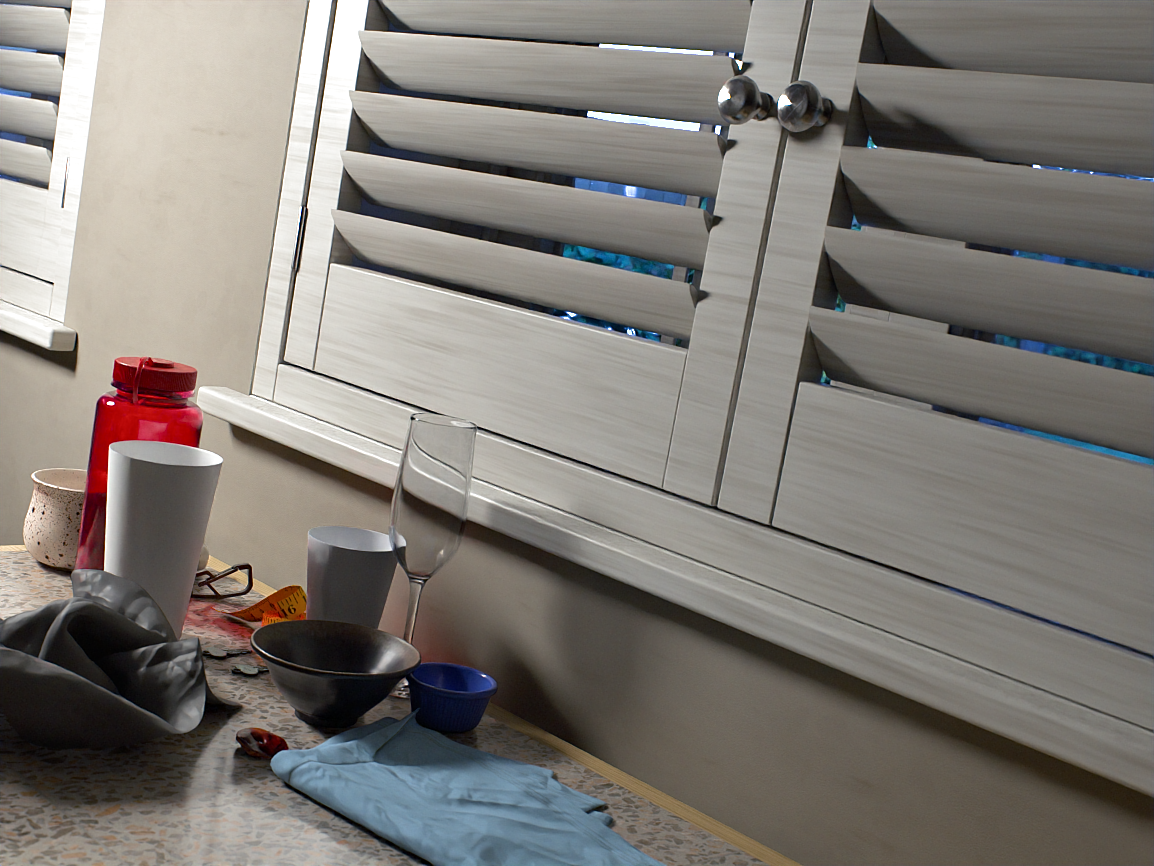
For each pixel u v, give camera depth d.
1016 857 0.943
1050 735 0.892
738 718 1.097
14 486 1.893
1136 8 0.906
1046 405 0.956
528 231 1.309
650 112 1.216
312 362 1.474
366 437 1.409
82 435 1.776
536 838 0.970
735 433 1.111
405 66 1.403
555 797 1.039
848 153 1.042
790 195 1.082
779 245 1.088
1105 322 0.929
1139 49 0.920
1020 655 0.946
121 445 1.239
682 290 1.141
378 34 1.402
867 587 1.025
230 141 1.574
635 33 1.221
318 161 1.475
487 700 1.153
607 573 1.142
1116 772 0.863
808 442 1.067
